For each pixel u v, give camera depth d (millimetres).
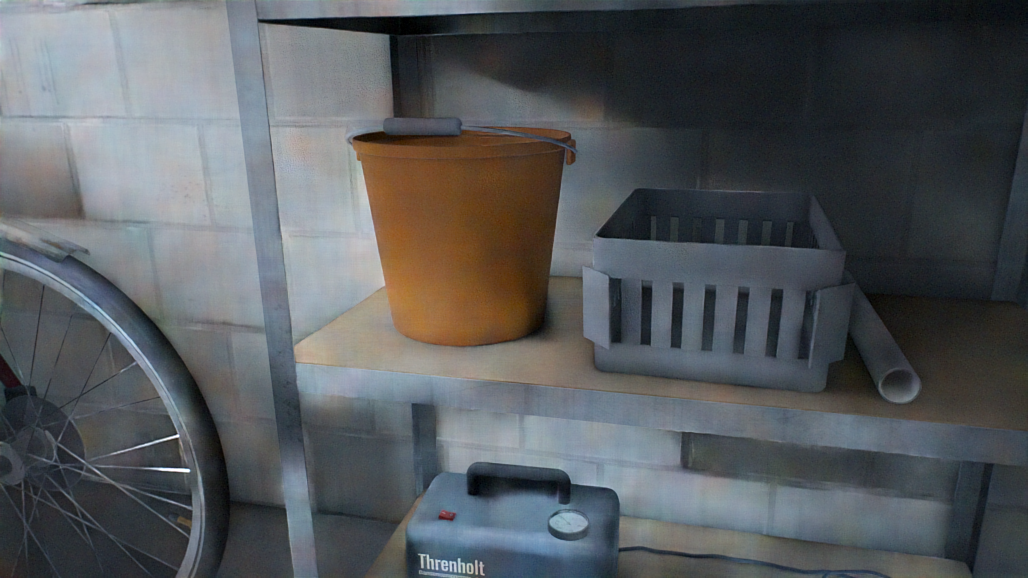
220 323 1466
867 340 850
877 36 1045
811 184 1122
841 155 1101
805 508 1275
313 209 1343
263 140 816
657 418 799
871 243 1126
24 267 983
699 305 792
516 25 1140
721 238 1178
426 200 859
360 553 1413
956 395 783
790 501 1278
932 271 1116
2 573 1372
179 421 988
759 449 1264
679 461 1308
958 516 1201
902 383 798
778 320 1006
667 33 1111
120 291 978
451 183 846
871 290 1145
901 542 1250
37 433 1112
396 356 907
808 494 1266
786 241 1155
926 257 1112
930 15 1004
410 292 924
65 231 1494
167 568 1378
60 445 1109
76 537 1474
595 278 820
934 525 1227
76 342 1571
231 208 1384
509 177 859
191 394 981
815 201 1012
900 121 1069
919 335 956
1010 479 1176
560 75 1167
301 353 920
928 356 888
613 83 1151
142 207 1432
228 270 1425
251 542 1450
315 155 1311
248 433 1528
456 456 1419
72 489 1643
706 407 782
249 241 1395
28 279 1554
